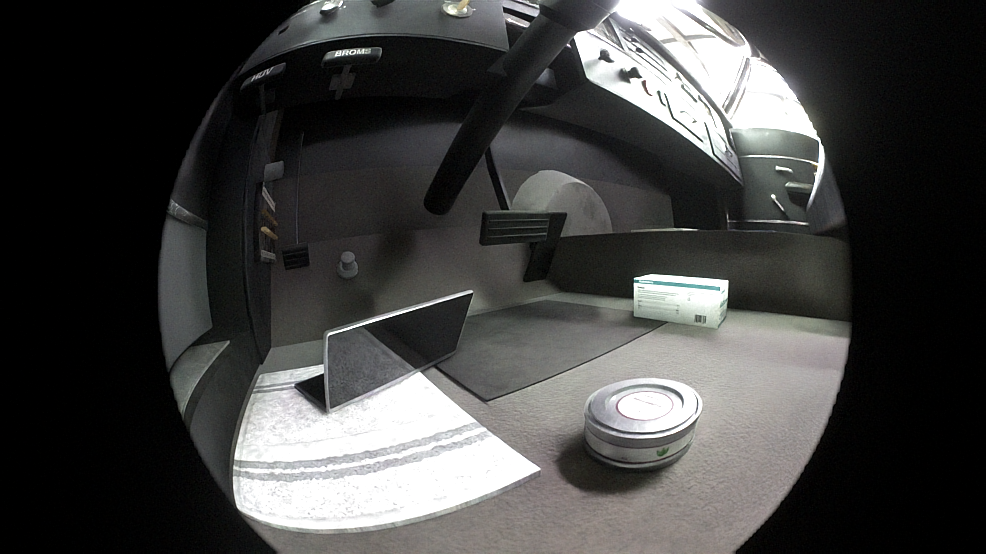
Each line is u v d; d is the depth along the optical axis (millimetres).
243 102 155
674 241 462
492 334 401
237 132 217
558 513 103
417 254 636
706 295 316
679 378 212
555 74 699
